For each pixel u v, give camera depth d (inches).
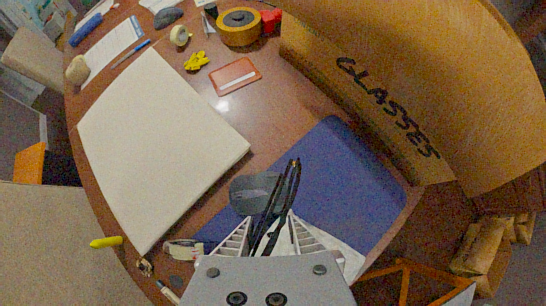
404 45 5.53
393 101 9.37
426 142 9.03
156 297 10.38
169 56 15.11
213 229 11.83
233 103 14.02
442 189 43.34
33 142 33.30
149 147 12.32
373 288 37.06
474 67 3.73
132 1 18.47
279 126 13.71
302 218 12.20
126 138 12.42
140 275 10.71
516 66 2.12
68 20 66.27
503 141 3.81
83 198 14.74
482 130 4.55
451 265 36.57
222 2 17.28
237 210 11.44
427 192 43.04
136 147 12.28
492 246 25.31
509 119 3.26
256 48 15.38
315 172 12.91
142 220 11.08
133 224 10.97
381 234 12.01
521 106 2.56
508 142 3.60
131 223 10.98
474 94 4.25
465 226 40.60
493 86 3.38
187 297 2.20
